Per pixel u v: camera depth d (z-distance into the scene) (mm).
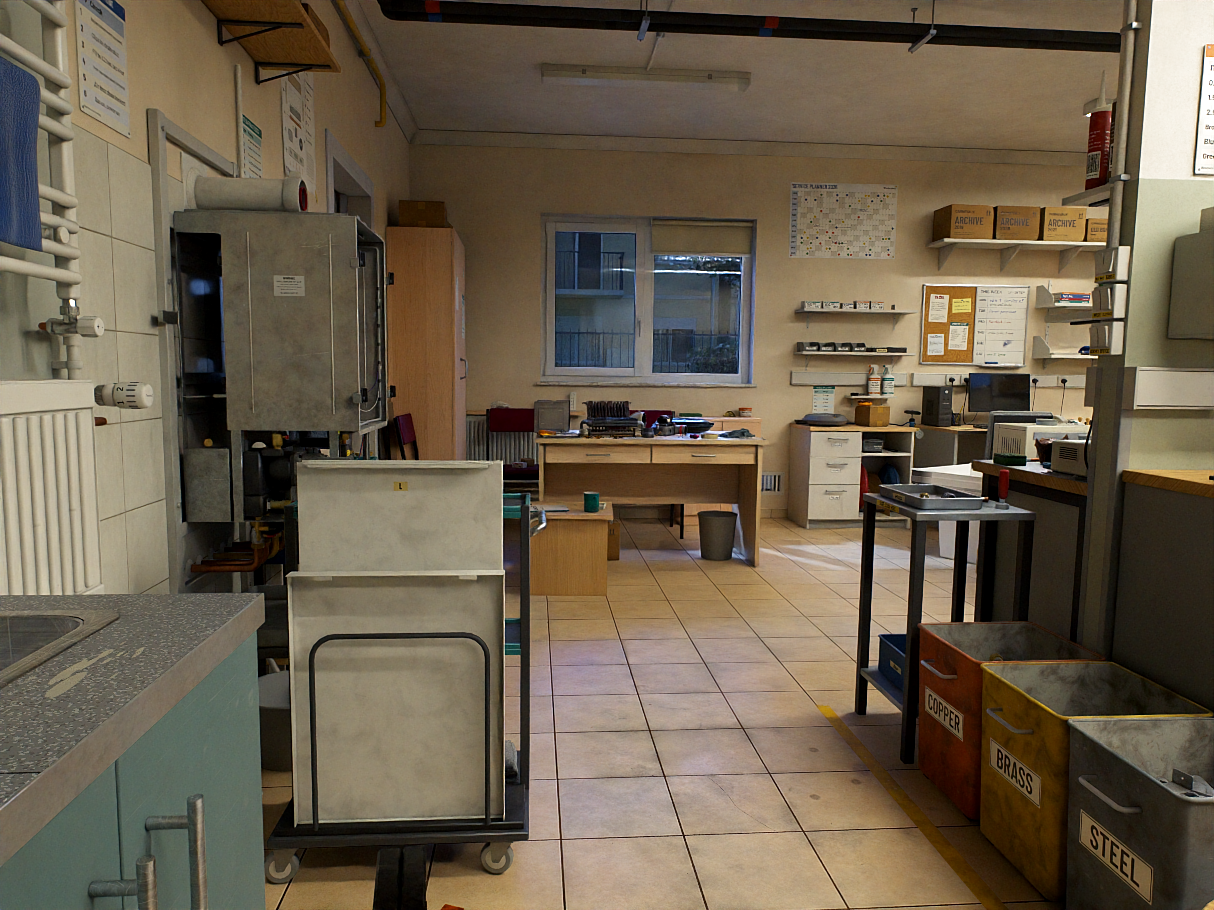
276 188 2211
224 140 2454
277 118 2959
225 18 2383
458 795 1846
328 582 1774
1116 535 2071
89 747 548
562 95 5212
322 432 3000
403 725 1820
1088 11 3933
